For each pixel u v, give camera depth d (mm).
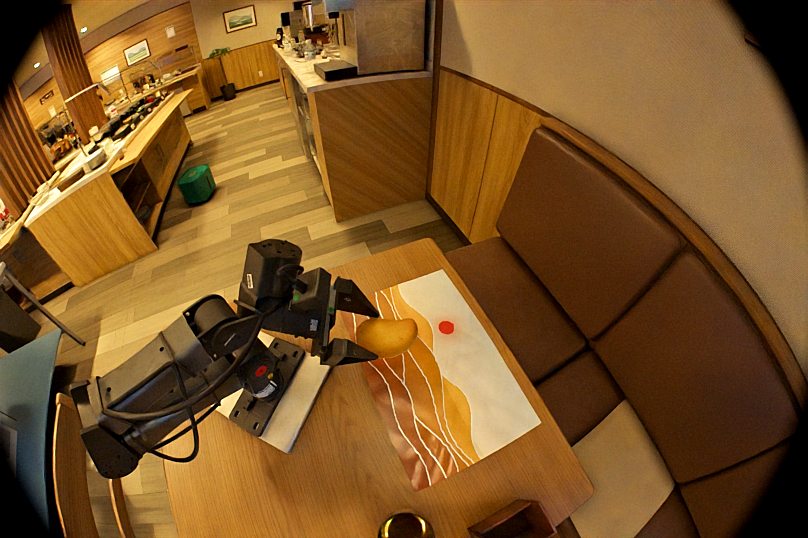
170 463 375
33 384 757
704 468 369
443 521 351
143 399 231
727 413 336
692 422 432
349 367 528
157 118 1806
